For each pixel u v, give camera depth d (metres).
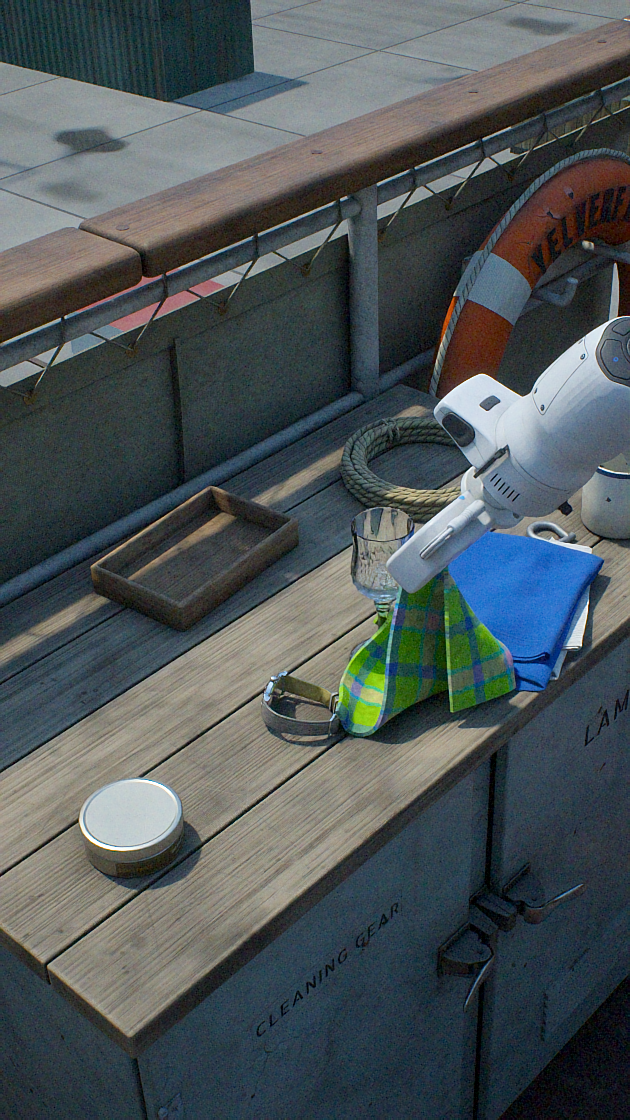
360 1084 1.412
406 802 1.241
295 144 1.676
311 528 1.607
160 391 1.656
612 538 1.565
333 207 1.719
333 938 1.253
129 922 1.139
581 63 1.916
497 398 1.166
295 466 1.722
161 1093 1.133
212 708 1.354
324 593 1.503
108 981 1.091
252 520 1.603
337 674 1.390
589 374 1.040
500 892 1.496
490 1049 1.649
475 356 1.866
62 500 1.613
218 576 1.475
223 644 1.436
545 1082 1.889
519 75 1.879
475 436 1.144
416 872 1.327
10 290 1.350
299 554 1.565
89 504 1.648
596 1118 1.842
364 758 1.289
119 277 1.415
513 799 1.430
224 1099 1.215
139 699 1.369
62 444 1.572
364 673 1.368
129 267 1.420
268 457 1.796
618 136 2.183
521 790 1.436
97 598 1.510
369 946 1.312
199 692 1.375
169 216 1.496
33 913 1.150
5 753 1.312
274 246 1.654
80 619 1.480
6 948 1.154
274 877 1.174
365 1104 1.439
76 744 1.319
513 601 1.438
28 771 1.290
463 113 1.752
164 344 1.620
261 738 1.317
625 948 1.867
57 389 1.525
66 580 1.539
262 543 1.523
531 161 2.032
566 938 1.697
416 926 1.371
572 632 1.409
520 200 1.863
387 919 1.319
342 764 1.284
